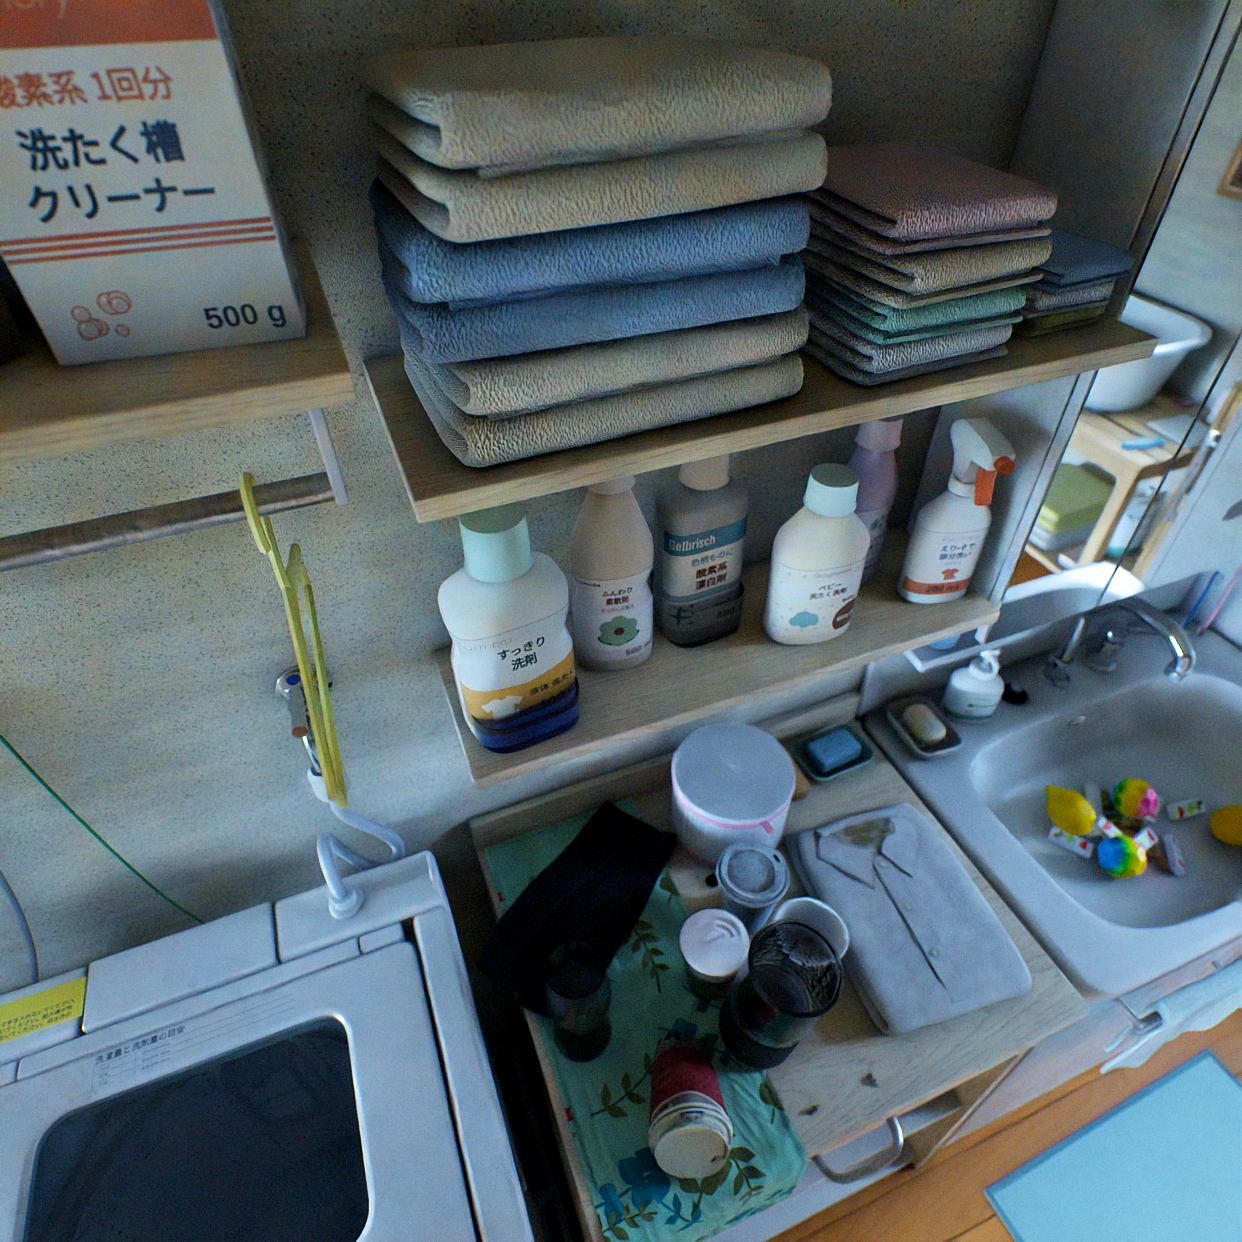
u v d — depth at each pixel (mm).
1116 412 806
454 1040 826
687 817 1092
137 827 904
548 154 415
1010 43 710
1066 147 725
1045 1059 1246
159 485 672
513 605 694
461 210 409
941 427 971
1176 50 620
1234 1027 1704
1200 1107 1585
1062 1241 1429
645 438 558
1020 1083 1314
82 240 391
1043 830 1346
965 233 560
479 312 465
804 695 1258
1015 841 1155
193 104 369
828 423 593
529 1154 1535
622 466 546
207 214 399
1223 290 751
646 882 1100
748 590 973
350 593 813
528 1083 1577
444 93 387
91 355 426
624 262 470
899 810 1159
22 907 914
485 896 1276
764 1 614
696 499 789
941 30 679
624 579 784
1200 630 1461
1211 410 868
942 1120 1371
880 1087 915
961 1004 954
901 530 1062
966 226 550
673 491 803
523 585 695
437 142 399
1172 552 1038
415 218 477
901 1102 904
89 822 873
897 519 1070
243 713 858
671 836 1143
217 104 371
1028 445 854
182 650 781
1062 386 795
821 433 920
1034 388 828
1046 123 738
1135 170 673
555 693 791
